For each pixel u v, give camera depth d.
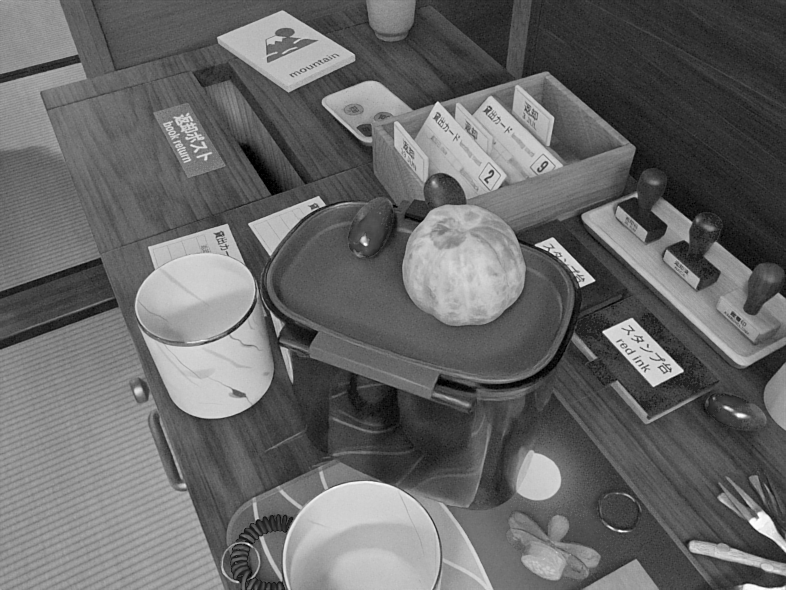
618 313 0.599
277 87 0.853
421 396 0.377
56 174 1.940
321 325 0.398
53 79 2.246
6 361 1.531
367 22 0.953
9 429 1.422
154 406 1.453
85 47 1.333
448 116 0.691
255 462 0.530
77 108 0.830
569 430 0.541
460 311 0.386
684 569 0.472
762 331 0.574
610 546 0.482
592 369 0.562
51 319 1.600
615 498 0.505
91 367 1.518
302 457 0.532
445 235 0.385
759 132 0.607
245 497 0.512
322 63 0.871
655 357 0.568
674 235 0.672
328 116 0.813
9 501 1.322
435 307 0.389
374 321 0.418
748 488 0.512
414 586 0.461
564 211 0.687
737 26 0.589
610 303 0.626
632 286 0.639
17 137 2.050
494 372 0.391
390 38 0.915
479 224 0.390
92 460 1.375
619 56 0.722
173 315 0.562
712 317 0.607
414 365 0.380
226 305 0.577
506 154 0.698
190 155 0.769
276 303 0.411
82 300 1.636
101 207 0.717
